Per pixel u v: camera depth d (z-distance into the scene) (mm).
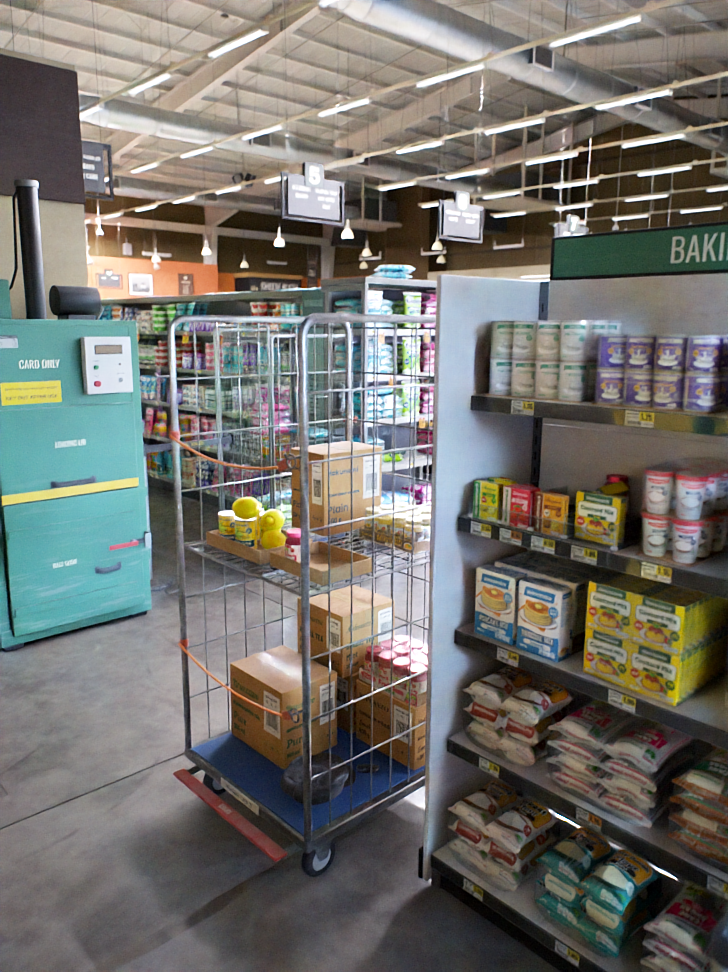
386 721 2728
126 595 4450
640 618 1823
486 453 2251
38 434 3979
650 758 1863
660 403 1759
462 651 2315
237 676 2807
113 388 4192
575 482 2306
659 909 2112
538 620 2049
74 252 4677
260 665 2816
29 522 4009
